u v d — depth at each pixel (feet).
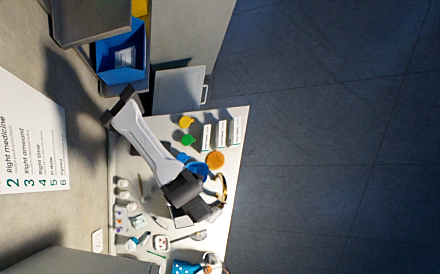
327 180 4.006
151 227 2.665
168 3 2.360
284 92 3.917
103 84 2.003
